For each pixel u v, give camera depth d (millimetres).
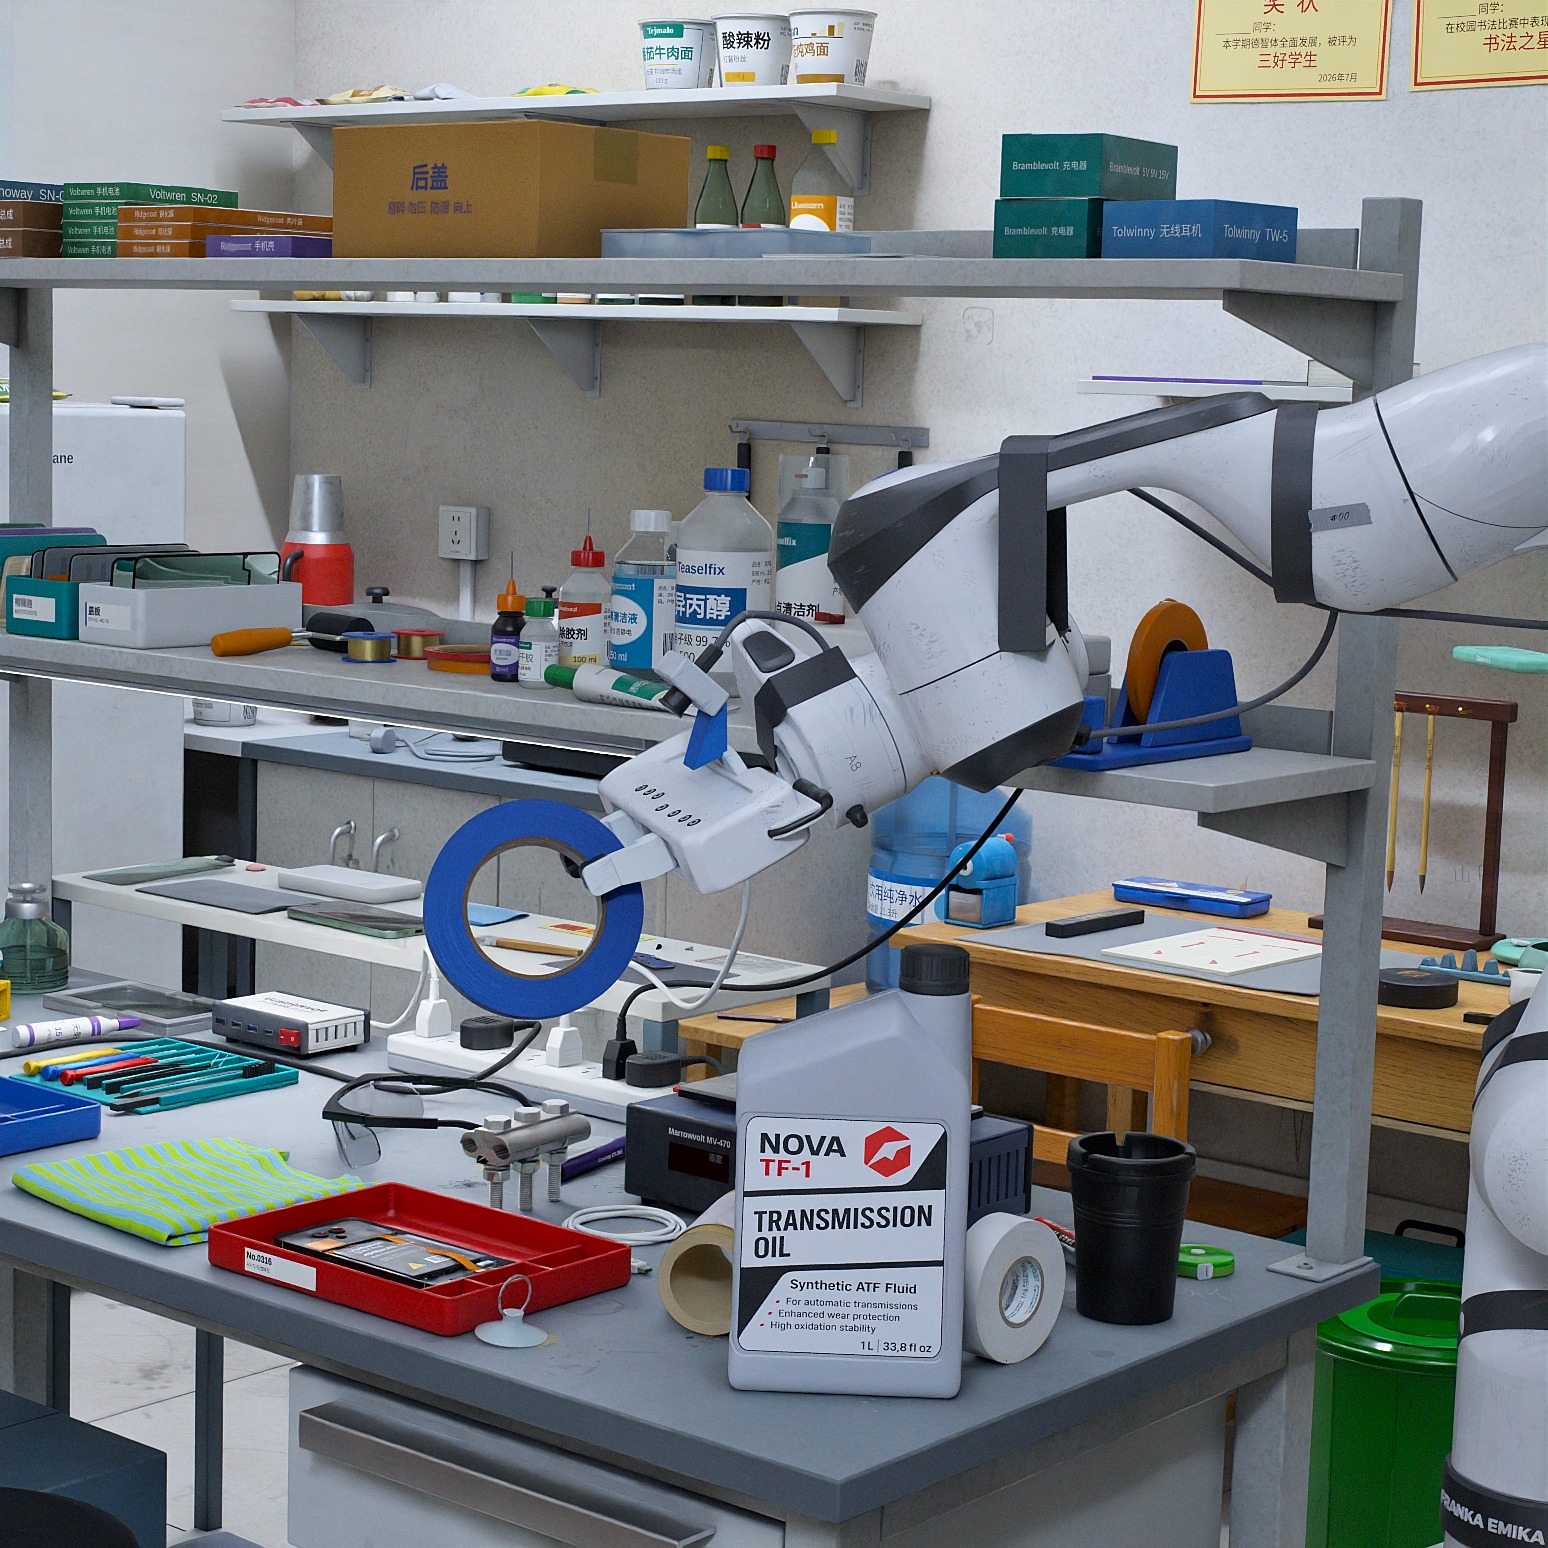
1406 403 1648
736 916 4378
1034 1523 1978
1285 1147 4283
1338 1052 2121
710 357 4830
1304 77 4136
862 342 4635
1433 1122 3537
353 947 2800
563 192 2294
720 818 1723
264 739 4760
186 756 5350
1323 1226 2139
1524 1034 1638
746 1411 1800
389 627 2678
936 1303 1822
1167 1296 1997
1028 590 1707
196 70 5213
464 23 5109
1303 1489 2160
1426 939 3976
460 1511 1945
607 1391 1828
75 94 5030
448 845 1774
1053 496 1704
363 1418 1974
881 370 4621
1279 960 3802
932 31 4515
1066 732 1736
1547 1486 1666
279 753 4680
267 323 5388
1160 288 1929
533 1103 2540
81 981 2977
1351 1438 3268
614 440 4970
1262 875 4273
